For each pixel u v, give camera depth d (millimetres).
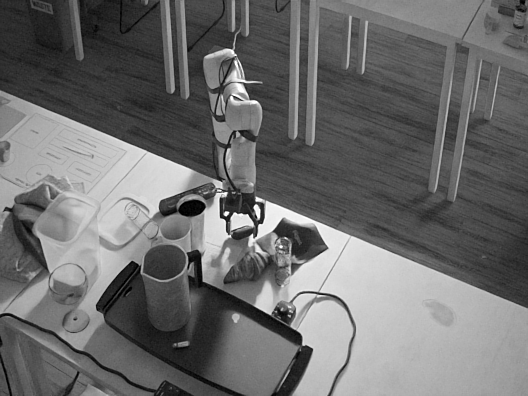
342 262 2258
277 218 2388
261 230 2352
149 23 4725
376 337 2064
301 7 4849
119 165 2566
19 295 2166
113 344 2049
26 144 2647
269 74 4321
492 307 2130
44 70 4379
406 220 3504
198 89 4223
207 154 3835
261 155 3828
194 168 3761
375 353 2027
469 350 2027
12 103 2822
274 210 2413
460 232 3447
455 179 3512
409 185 3670
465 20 3232
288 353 1963
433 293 2171
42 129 2706
